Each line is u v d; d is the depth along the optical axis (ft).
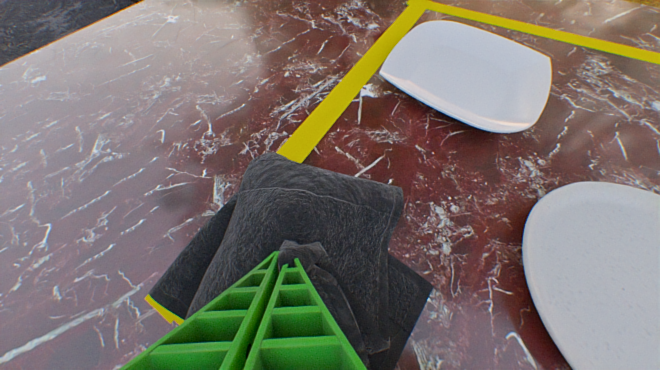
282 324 0.264
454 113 0.882
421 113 0.971
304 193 0.561
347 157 0.858
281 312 0.262
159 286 0.580
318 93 1.046
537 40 1.244
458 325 0.581
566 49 1.196
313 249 0.426
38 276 0.657
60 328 0.590
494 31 1.297
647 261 0.625
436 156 0.854
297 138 0.908
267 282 0.324
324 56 1.195
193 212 0.752
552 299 0.583
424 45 1.168
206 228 0.642
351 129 0.930
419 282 0.622
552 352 0.551
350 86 1.067
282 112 0.986
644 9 1.401
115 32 1.352
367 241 0.621
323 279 0.471
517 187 0.782
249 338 0.247
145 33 1.341
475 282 0.632
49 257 0.684
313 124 0.946
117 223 0.736
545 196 0.698
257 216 0.546
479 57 1.126
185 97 1.045
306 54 1.207
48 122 0.975
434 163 0.838
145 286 0.639
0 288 0.642
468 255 0.669
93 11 7.893
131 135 0.930
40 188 0.808
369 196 0.629
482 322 0.584
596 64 1.127
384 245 0.646
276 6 1.492
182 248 0.692
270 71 1.136
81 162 0.864
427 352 0.554
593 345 0.534
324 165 0.841
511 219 0.724
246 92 1.057
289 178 0.599
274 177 0.610
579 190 0.724
